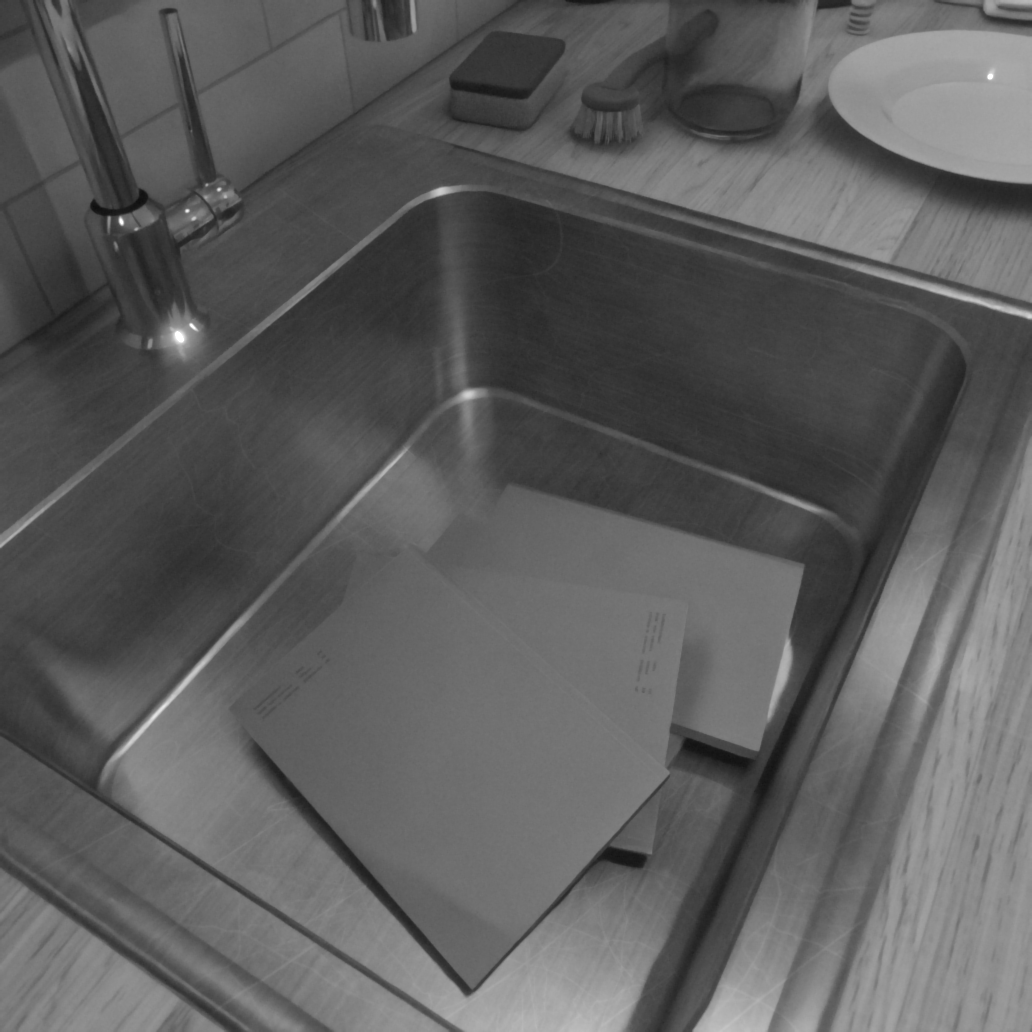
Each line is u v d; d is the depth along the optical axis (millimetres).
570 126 732
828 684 448
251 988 324
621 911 508
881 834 354
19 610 484
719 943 361
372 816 522
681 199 659
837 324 600
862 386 618
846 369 616
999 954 329
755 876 349
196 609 600
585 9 881
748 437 690
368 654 568
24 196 533
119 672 559
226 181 556
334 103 726
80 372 544
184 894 346
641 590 620
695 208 651
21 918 344
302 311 596
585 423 759
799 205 651
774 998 319
